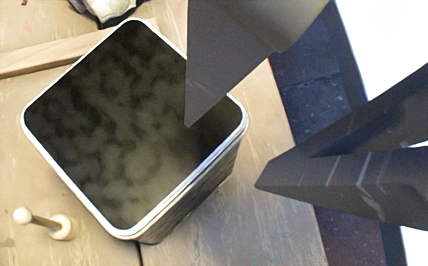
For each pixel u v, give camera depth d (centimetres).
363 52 38.5
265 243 32.3
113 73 26.7
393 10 39.9
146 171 23.6
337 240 104.6
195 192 27.5
